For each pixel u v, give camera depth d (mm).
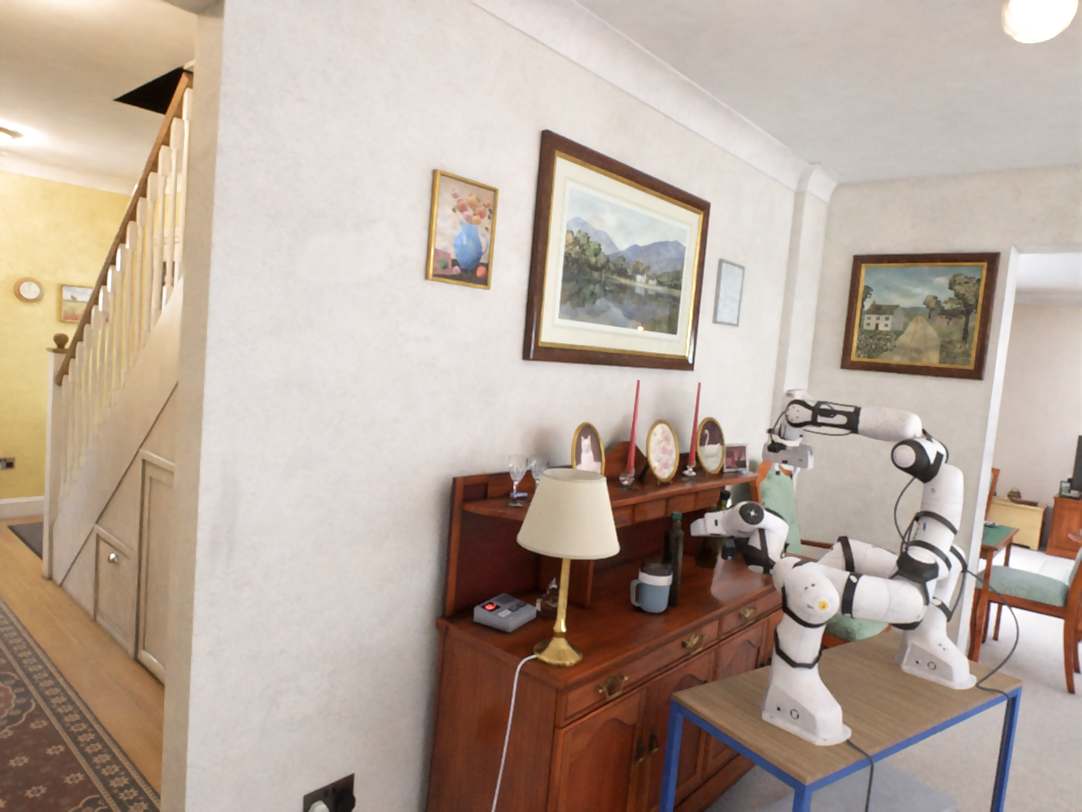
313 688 1704
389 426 1784
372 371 1726
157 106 3405
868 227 3527
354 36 1584
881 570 1914
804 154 3181
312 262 1573
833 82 2363
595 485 1659
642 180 2433
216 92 1390
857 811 2046
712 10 1953
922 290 3352
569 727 1684
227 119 1397
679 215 2666
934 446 2153
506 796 1774
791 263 3473
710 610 2169
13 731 2468
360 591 1776
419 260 1794
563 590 1730
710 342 2990
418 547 1903
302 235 1547
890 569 1916
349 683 1783
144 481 3004
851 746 1666
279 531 1588
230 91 1395
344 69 1575
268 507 1561
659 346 2666
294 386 1575
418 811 2018
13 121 3775
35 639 3180
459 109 1834
